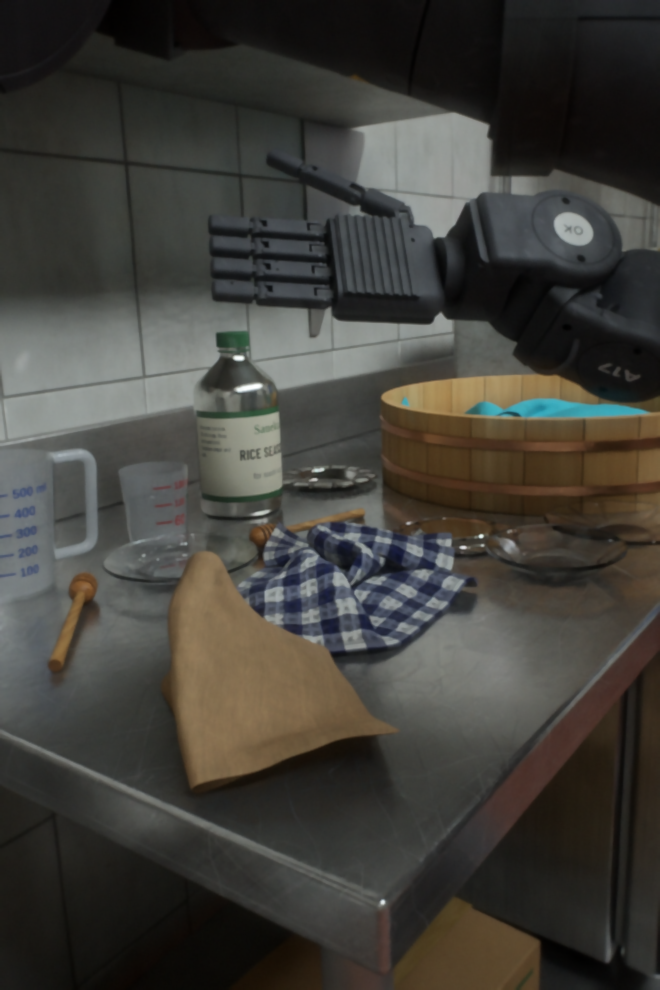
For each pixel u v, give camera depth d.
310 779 0.465
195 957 1.195
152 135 1.069
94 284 1.025
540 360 0.697
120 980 1.194
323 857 0.402
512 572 0.774
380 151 1.465
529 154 0.253
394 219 0.672
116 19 0.263
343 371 1.452
